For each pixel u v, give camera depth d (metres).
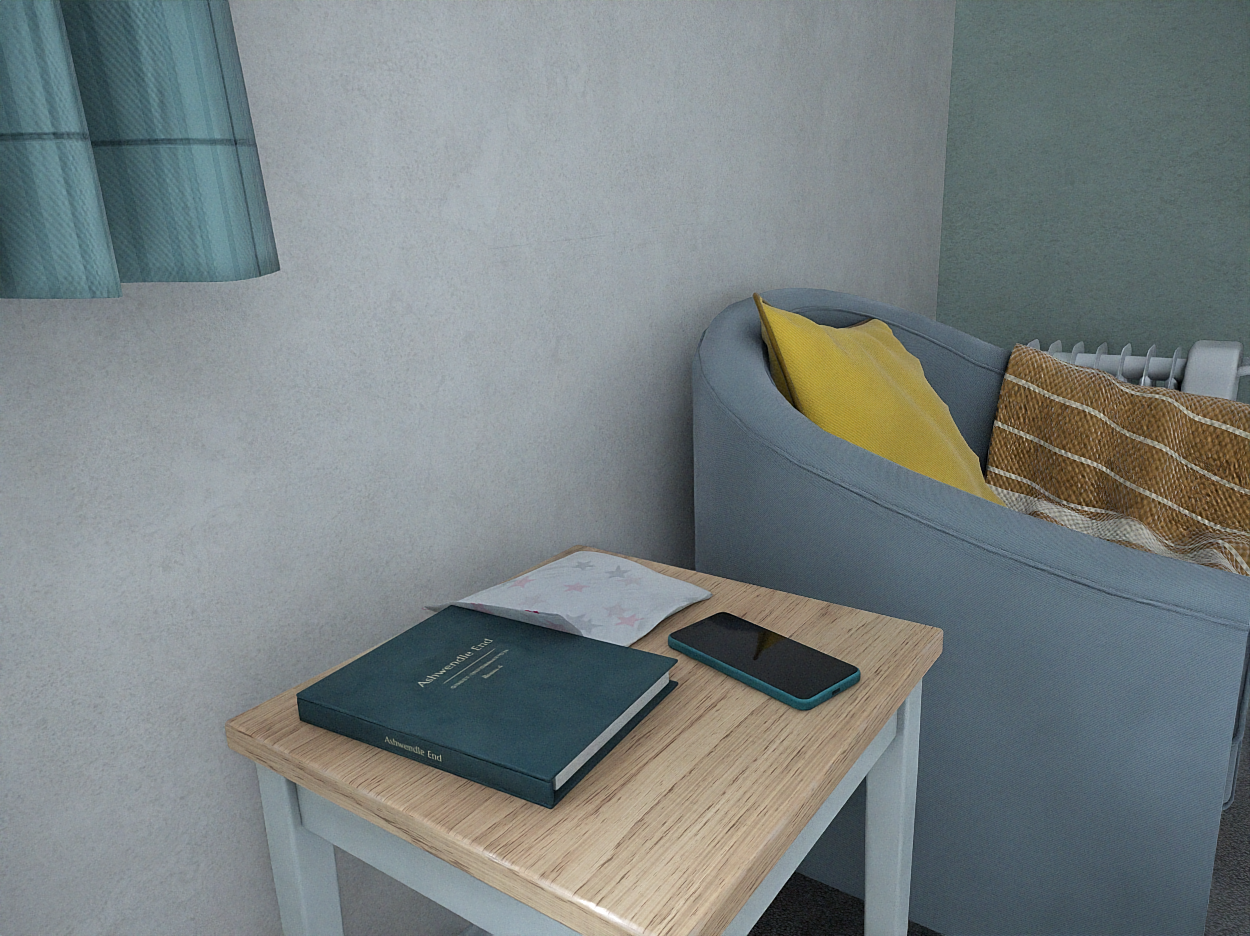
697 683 0.714
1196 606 0.768
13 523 0.632
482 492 0.998
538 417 1.057
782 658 0.729
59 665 0.668
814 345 1.094
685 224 1.253
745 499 0.994
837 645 0.766
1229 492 1.257
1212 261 1.838
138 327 0.681
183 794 0.760
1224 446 1.255
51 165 0.501
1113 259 1.934
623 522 1.226
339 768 0.624
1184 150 1.821
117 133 0.578
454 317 0.931
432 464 0.933
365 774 0.617
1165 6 1.785
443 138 0.890
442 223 0.903
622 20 1.087
